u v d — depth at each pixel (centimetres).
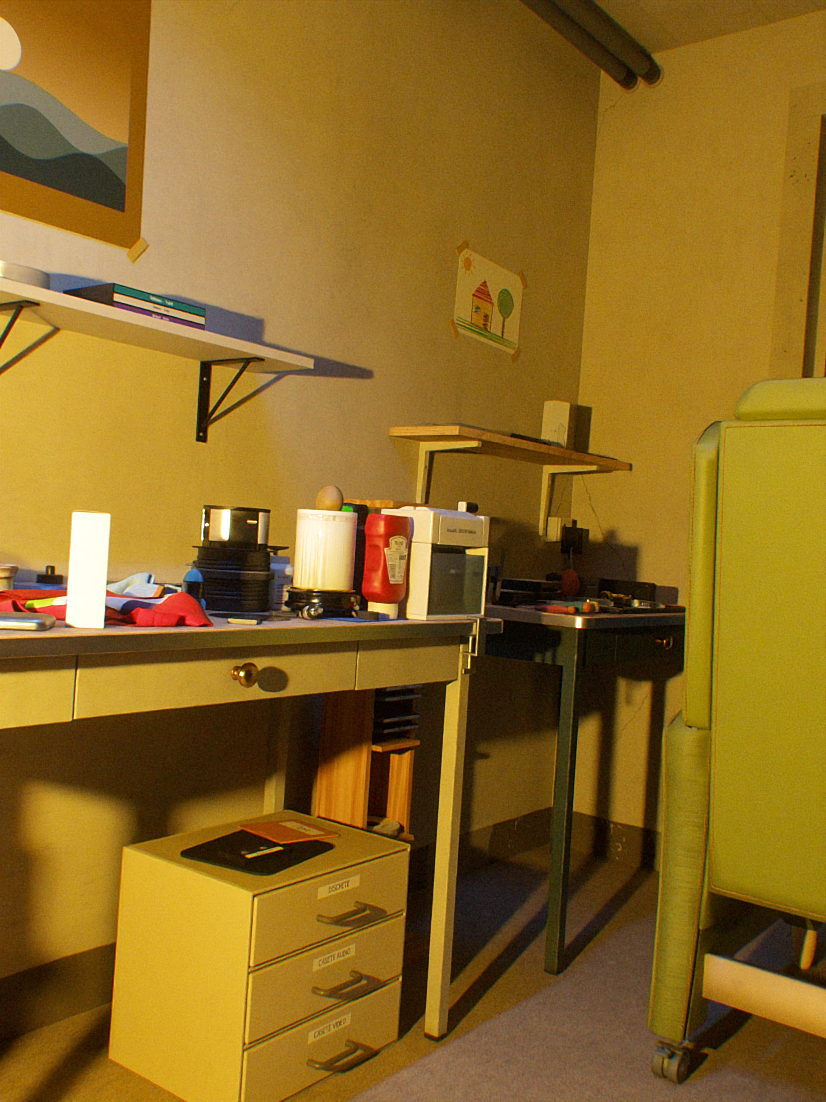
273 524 219.1
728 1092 175.6
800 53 279.6
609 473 309.1
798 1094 176.7
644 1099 171.4
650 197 304.1
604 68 296.3
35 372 174.4
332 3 224.4
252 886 157.6
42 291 155.7
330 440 231.4
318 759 234.1
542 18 271.2
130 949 171.2
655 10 281.2
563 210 303.1
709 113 294.2
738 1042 194.0
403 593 171.8
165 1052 165.1
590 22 272.6
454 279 263.9
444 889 185.8
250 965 155.7
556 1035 191.6
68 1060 172.1
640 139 306.7
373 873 176.5
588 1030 194.5
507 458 287.5
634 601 255.5
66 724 182.8
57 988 184.6
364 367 238.9
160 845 175.0
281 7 213.1
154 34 189.4
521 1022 195.9
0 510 170.9
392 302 245.4
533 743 306.8
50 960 183.2
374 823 225.1
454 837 186.5
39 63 171.9
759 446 163.9
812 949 230.5
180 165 195.4
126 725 192.7
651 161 304.3
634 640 239.6
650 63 297.8
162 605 135.6
